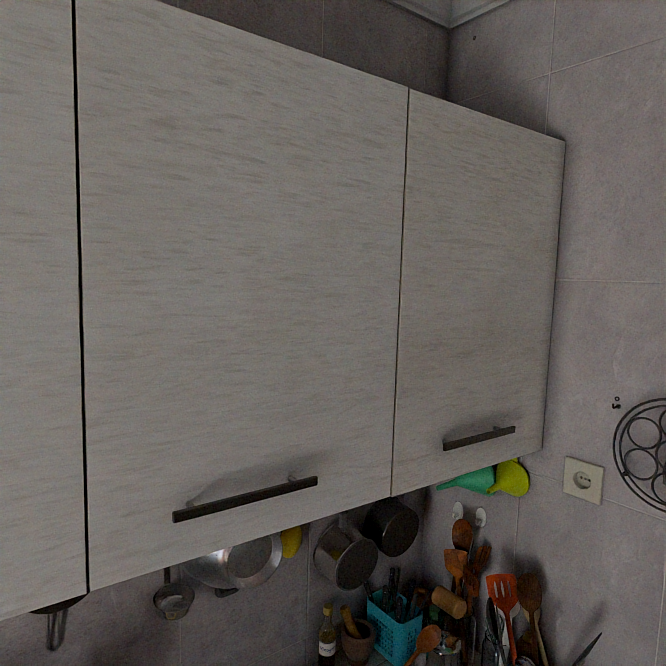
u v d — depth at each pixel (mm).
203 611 1118
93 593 973
